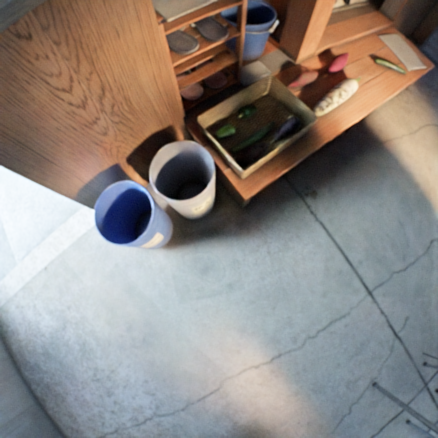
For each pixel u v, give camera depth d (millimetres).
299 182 1105
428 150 1146
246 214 1080
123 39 420
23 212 1091
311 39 810
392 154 1136
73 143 586
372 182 1106
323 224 1069
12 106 364
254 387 940
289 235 1061
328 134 870
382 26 988
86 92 479
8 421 667
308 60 942
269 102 890
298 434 887
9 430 639
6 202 1103
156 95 650
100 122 594
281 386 939
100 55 419
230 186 984
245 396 932
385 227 1064
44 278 1028
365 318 988
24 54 299
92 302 1010
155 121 754
